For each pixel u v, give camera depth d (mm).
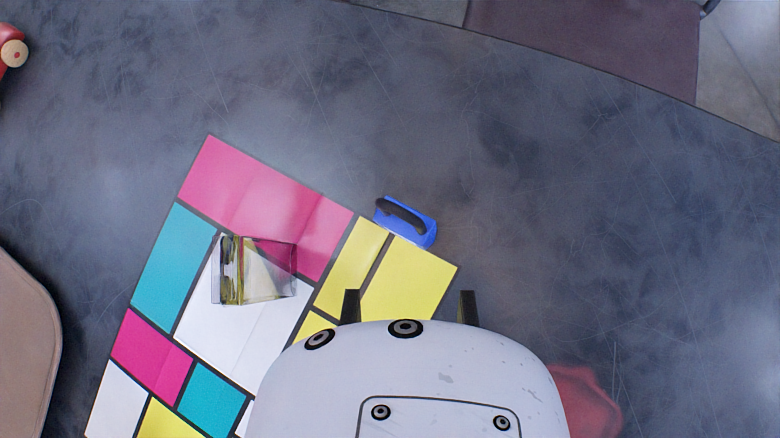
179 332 365
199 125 385
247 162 374
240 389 352
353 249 353
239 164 374
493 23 649
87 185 398
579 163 337
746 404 292
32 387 381
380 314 344
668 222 321
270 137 374
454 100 356
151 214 382
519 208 340
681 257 316
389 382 85
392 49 368
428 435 75
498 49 356
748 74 1008
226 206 372
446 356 91
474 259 340
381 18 373
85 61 419
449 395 83
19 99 432
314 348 98
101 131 403
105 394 370
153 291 373
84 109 410
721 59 1025
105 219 390
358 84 369
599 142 336
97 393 371
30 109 426
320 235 358
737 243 309
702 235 315
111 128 401
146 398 363
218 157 378
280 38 384
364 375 88
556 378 320
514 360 96
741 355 298
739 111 1003
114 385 369
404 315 342
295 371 95
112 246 385
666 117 330
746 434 288
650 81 606
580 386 317
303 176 366
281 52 382
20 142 423
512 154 345
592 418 311
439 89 359
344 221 356
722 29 1032
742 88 1007
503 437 76
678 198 322
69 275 390
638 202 327
